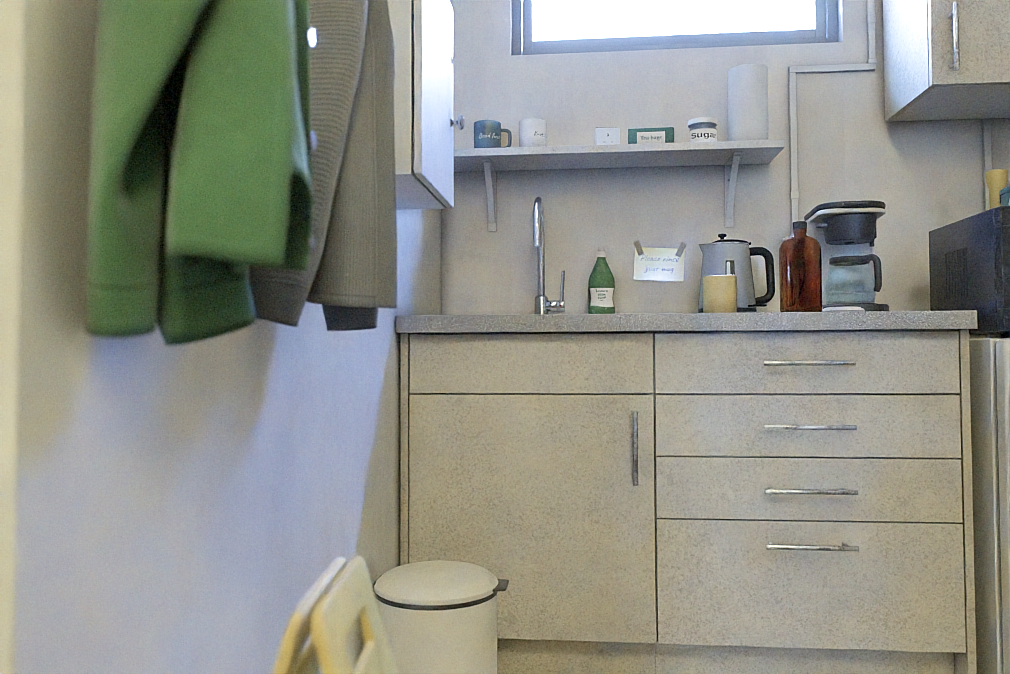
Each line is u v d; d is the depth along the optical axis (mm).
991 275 1836
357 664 735
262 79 719
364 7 1141
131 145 682
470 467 1940
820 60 2460
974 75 2078
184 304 781
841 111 2449
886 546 1841
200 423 963
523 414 1932
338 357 1497
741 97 2330
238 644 1063
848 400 1859
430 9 1599
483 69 2562
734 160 2350
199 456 960
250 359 1107
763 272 2456
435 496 1946
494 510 1931
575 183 2521
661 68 2507
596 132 2394
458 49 2572
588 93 2527
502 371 1940
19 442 657
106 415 775
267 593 1159
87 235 709
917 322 1812
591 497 1910
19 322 658
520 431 1931
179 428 914
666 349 1904
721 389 1888
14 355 656
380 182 1177
